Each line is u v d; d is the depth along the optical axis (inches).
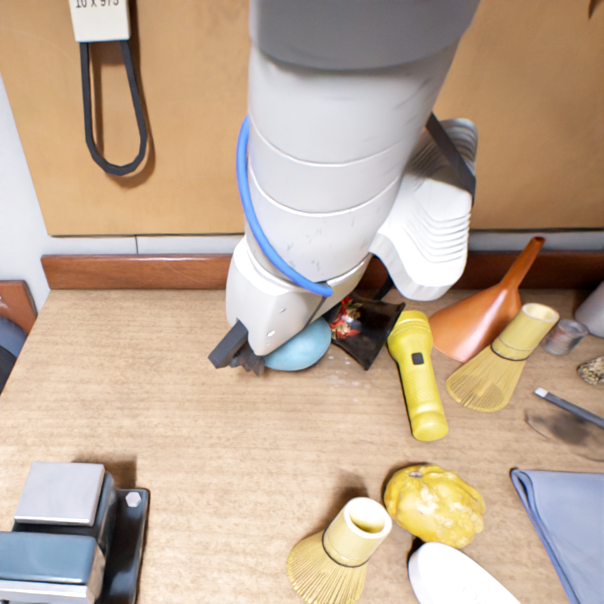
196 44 15.29
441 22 4.32
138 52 15.61
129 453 16.48
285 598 12.67
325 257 7.79
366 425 16.74
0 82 17.13
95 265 22.76
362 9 4.18
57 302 23.50
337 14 4.27
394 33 4.31
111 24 14.04
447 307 20.04
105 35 14.27
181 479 15.58
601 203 18.41
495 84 15.50
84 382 19.22
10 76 16.51
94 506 11.93
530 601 12.24
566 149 16.93
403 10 4.15
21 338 26.43
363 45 4.41
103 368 19.76
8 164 19.63
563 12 13.90
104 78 16.31
